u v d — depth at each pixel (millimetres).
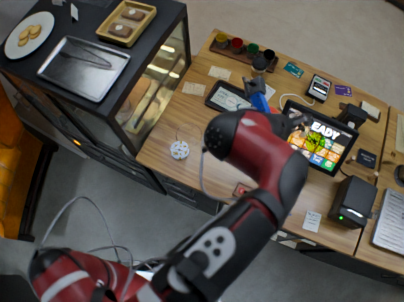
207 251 372
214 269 362
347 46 2409
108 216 1886
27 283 1563
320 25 2493
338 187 1043
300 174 426
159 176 1320
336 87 1199
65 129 1413
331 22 2515
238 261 374
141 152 1096
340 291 1685
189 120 1142
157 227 1864
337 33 2464
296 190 419
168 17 895
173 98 1177
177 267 357
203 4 2571
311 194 1035
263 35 2427
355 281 1704
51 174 1988
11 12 1661
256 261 1783
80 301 343
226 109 1153
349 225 944
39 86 828
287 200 406
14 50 862
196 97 1178
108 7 924
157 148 1101
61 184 1962
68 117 1091
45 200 1916
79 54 846
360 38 2455
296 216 1008
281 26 2472
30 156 1692
